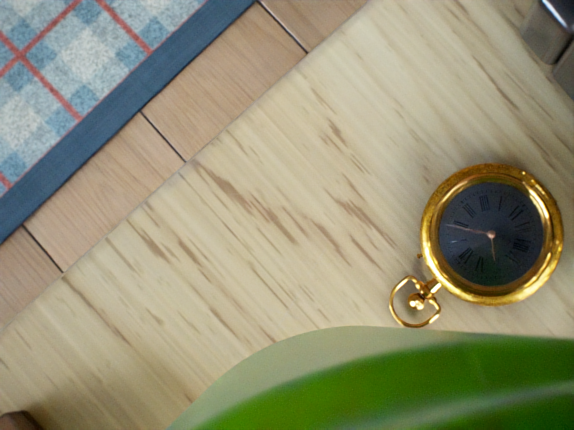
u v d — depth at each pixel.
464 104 0.255
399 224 0.252
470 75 0.255
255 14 1.040
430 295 0.244
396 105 0.255
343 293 0.250
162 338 0.251
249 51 1.035
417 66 0.256
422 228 0.245
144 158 1.026
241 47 1.036
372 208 0.252
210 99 1.031
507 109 0.254
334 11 1.036
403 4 0.259
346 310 0.250
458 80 0.255
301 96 0.257
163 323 0.251
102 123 1.028
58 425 0.250
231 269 0.252
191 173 0.256
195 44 1.033
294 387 0.063
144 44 1.036
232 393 0.079
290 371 0.073
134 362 0.251
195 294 0.252
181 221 0.254
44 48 1.041
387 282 0.250
